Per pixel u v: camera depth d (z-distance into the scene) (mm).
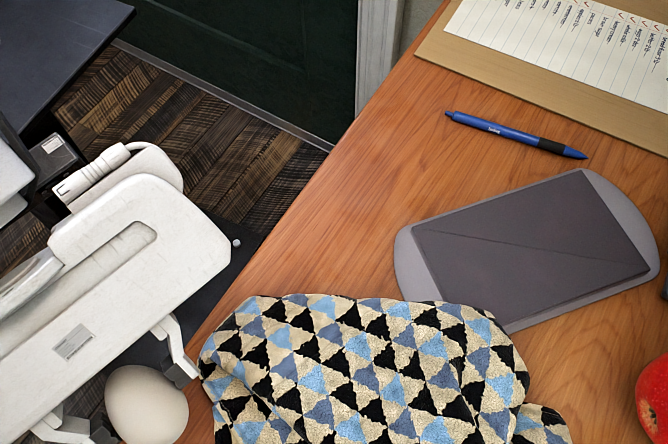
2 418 281
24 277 274
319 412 387
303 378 404
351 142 541
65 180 288
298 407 390
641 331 446
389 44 970
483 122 538
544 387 427
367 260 481
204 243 309
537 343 443
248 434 403
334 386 400
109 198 285
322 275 475
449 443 365
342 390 399
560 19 609
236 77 1419
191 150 1472
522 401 399
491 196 509
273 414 411
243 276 477
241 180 1424
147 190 292
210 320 458
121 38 1603
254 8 1173
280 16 1147
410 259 478
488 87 571
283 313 440
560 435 396
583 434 410
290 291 469
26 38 670
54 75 640
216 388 423
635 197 505
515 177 518
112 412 314
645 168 520
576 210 486
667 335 444
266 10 1157
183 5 1313
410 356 405
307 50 1167
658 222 492
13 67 648
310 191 516
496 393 394
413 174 522
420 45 597
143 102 1555
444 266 464
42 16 688
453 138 541
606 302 458
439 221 484
